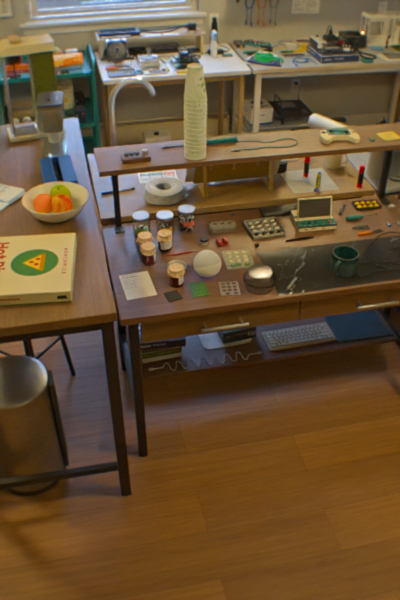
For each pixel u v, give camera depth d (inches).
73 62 161.46
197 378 120.77
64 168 103.17
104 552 92.59
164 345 108.78
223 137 100.37
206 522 96.76
